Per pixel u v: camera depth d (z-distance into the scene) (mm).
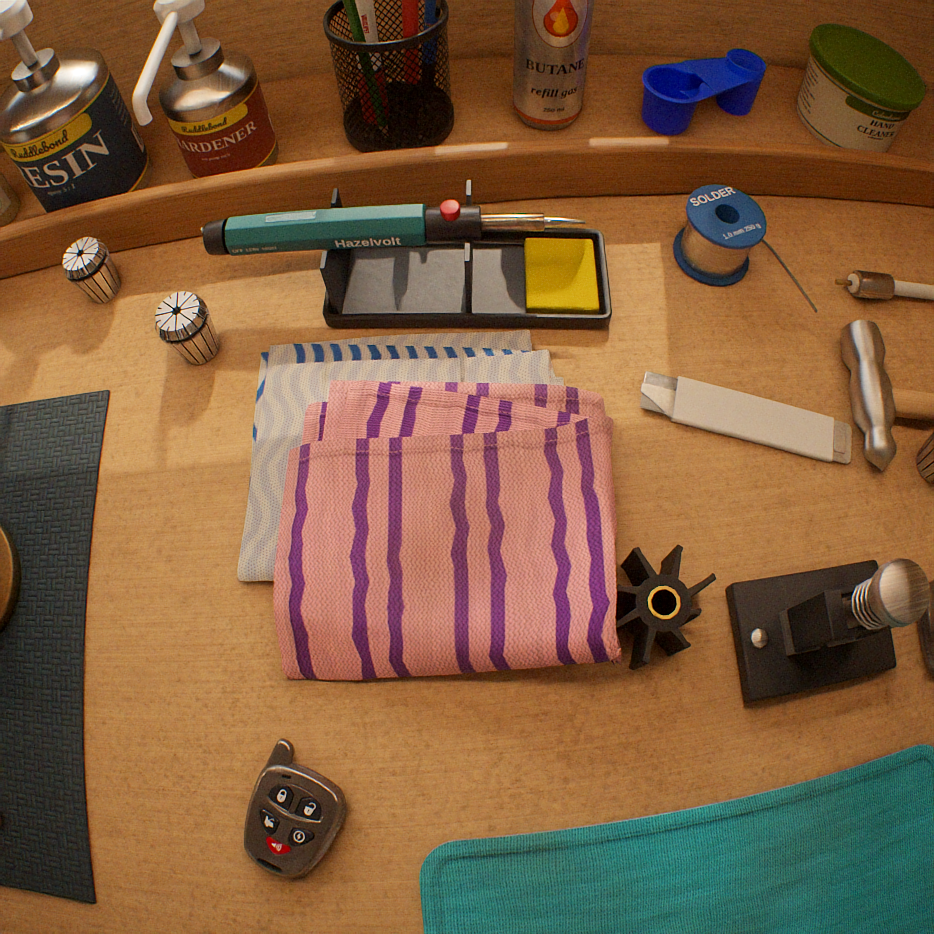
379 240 355
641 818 283
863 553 332
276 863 270
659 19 467
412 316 382
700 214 374
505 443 336
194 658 321
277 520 341
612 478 353
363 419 348
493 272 404
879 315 392
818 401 368
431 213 350
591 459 325
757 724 301
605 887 271
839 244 416
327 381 372
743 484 350
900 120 405
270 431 362
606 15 465
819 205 430
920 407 344
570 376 378
